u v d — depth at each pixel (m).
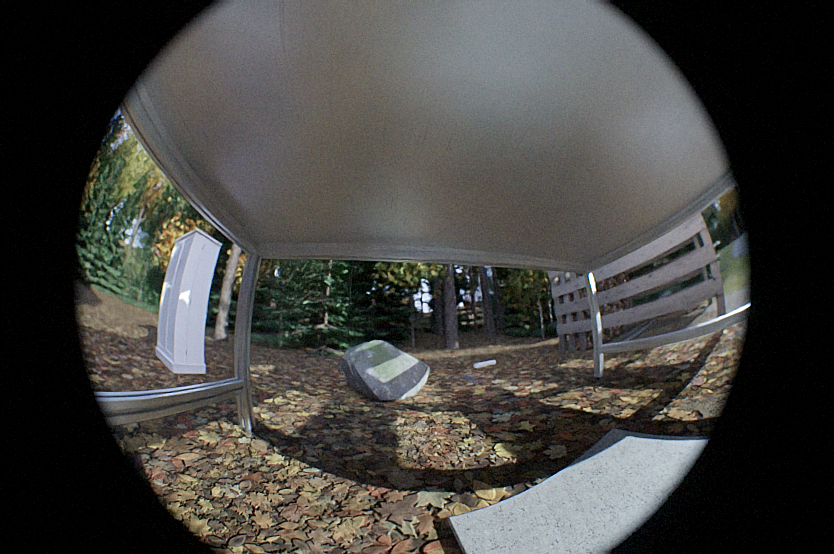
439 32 0.103
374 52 0.132
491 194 0.434
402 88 0.194
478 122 0.248
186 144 0.139
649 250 0.790
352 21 0.078
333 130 0.256
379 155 0.325
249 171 0.290
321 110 0.212
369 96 0.203
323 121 0.234
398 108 0.229
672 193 0.183
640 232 0.469
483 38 0.102
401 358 1.338
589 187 0.339
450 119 0.249
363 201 0.459
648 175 0.200
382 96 0.206
